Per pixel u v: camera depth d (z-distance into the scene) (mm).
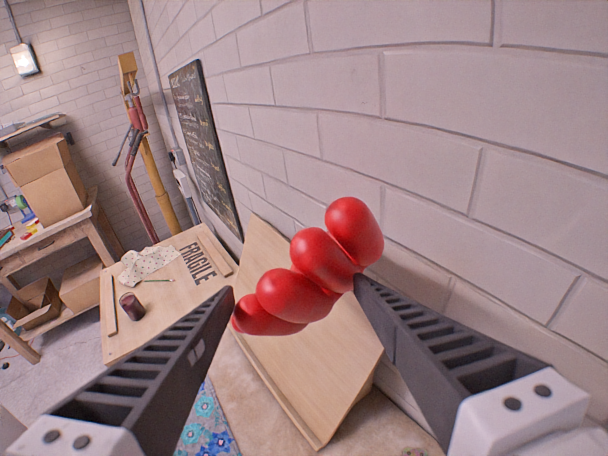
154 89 1513
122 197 1954
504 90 157
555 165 148
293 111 392
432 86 205
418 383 71
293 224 563
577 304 162
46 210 1218
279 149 478
